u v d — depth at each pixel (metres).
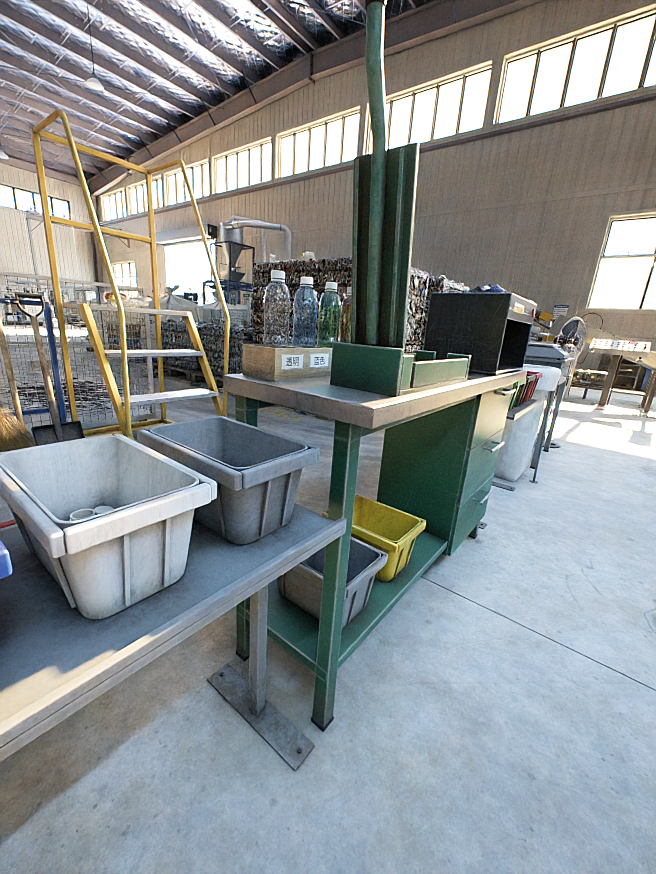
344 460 0.718
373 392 0.771
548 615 1.375
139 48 11.830
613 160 7.915
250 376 0.876
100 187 21.055
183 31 10.780
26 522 0.402
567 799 0.826
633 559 1.776
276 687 1.031
